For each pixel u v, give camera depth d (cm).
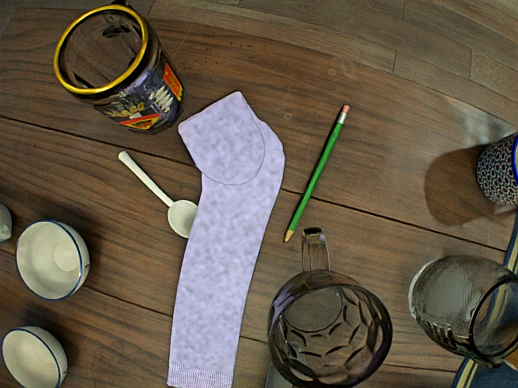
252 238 39.5
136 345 39.6
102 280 39.9
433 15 116.9
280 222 40.2
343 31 116.5
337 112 40.6
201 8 116.8
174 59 40.9
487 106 115.6
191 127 38.8
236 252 39.4
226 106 38.9
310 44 116.2
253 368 39.5
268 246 40.1
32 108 40.7
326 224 40.2
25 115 40.7
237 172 39.3
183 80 40.8
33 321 39.7
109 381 39.4
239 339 39.7
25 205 40.2
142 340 39.6
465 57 116.3
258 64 40.8
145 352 39.6
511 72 116.2
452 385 39.2
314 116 40.6
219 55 40.9
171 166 40.4
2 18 117.2
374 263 40.0
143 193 40.3
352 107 40.6
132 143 40.5
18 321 39.6
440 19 116.9
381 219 40.2
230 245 39.4
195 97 40.7
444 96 40.7
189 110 40.6
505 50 116.5
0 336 39.5
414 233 40.1
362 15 116.7
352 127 40.5
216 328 39.2
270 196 39.7
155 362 39.5
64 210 40.2
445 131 40.6
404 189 40.3
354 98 40.7
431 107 40.7
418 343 39.6
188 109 40.6
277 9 116.7
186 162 40.4
